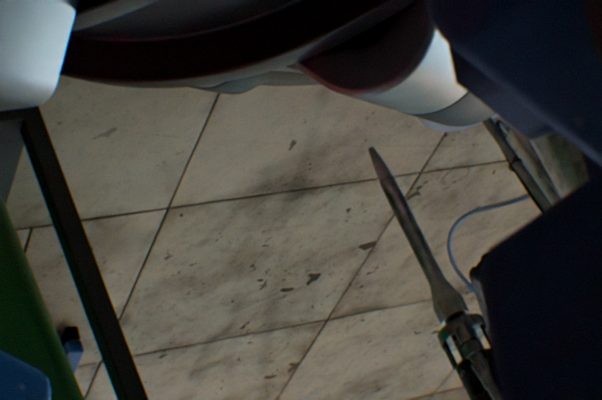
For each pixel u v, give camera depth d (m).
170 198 2.011
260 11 0.112
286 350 2.559
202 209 2.066
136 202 1.986
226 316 2.365
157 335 2.328
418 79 0.114
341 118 2.009
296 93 1.918
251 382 2.614
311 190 2.138
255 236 2.187
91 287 1.521
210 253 2.177
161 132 1.873
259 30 0.113
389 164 2.163
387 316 2.604
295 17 0.112
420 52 0.111
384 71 0.113
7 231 1.564
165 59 0.117
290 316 2.454
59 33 0.093
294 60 0.114
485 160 2.266
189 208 2.050
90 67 0.120
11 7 0.088
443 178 2.260
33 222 1.929
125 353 1.488
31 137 1.609
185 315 2.308
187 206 2.045
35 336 1.491
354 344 2.649
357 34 0.112
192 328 2.354
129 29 0.114
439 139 2.159
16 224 1.918
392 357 2.767
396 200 1.618
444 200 2.324
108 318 1.506
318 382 2.729
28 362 1.470
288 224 2.195
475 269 1.826
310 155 2.058
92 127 1.807
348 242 2.316
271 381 2.644
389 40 0.113
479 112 0.128
